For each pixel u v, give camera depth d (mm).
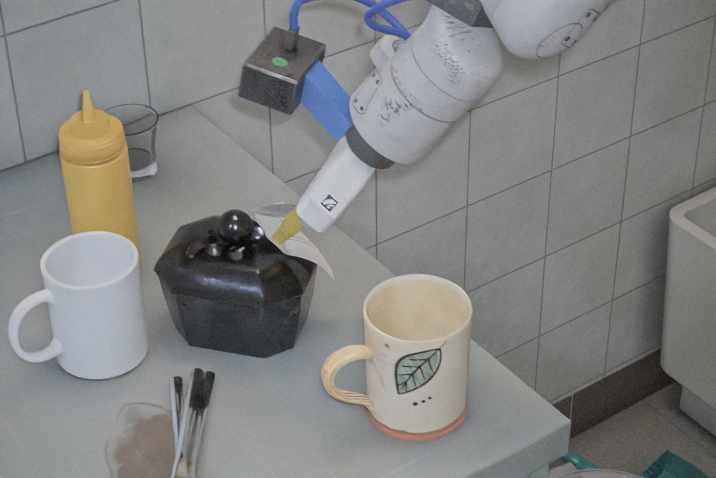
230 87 1684
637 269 2337
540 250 2167
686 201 2309
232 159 1571
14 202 1511
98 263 1311
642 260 2334
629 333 2413
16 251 1443
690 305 2310
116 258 1304
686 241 2258
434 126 1128
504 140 2003
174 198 1513
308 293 1311
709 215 2328
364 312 1192
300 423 1243
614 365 2433
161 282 1307
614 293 2332
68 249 1292
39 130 1562
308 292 1309
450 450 1215
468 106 1122
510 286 2166
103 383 1286
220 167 1558
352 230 1914
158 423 1244
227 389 1278
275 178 1541
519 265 2155
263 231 1297
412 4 1786
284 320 1288
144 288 1393
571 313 2290
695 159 2286
